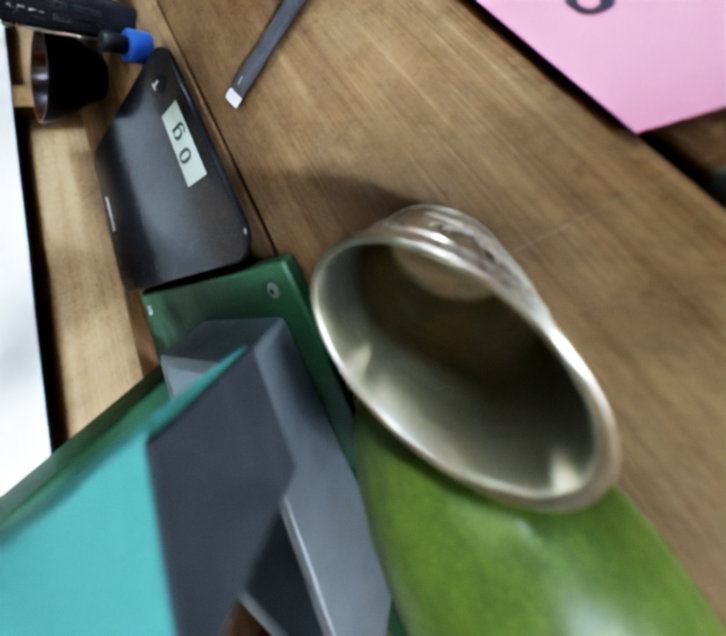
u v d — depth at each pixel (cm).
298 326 12.6
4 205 30.2
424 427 5.9
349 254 8.2
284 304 13.1
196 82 20.1
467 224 7.4
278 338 12.2
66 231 36.0
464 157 8.9
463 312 8.3
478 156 8.6
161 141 20.4
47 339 29.2
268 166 15.0
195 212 17.4
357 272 8.7
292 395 11.1
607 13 6.6
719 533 5.9
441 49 9.2
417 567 5.6
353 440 8.0
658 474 6.5
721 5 5.6
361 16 11.1
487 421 5.7
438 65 9.3
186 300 19.6
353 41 11.3
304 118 13.2
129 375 31.4
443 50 9.1
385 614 8.9
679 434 6.2
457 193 9.0
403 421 6.1
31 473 15.4
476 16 8.5
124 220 26.4
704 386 6.0
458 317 8.2
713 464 6.0
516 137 8.0
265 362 11.3
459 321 8.1
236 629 18.5
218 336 14.2
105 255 37.0
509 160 8.1
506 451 5.1
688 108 5.9
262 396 5.6
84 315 32.1
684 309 6.1
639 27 6.3
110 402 29.2
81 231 37.0
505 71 8.1
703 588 6.1
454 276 8.9
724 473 5.9
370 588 9.0
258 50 14.4
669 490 6.4
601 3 6.7
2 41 41.7
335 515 9.6
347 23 11.5
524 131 7.9
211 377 5.2
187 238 18.2
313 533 9.0
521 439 5.1
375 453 7.0
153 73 20.9
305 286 13.0
